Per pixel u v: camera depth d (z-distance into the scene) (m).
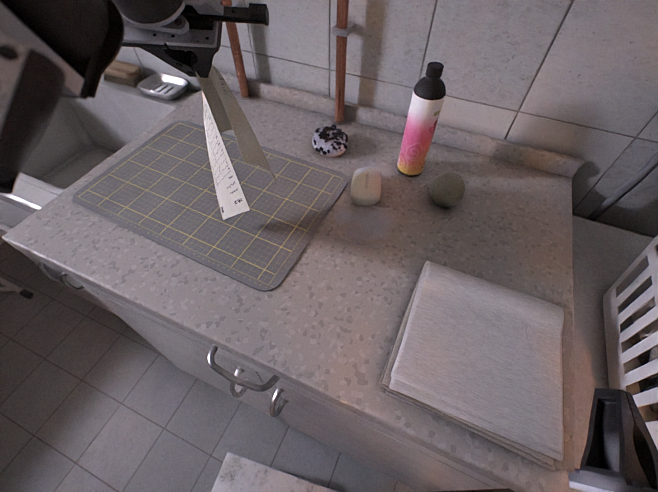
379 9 0.610
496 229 0.587
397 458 0.701
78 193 0.625
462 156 0.712
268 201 0.618
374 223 0.591
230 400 1.233
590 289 0.571
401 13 0.600
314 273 0.526
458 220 0.599
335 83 0.711
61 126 1.106
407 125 0.593
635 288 0.474
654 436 0.367
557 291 0.511
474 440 0.388
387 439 0.597
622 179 0.652
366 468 1.110
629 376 0.432
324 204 0.615
